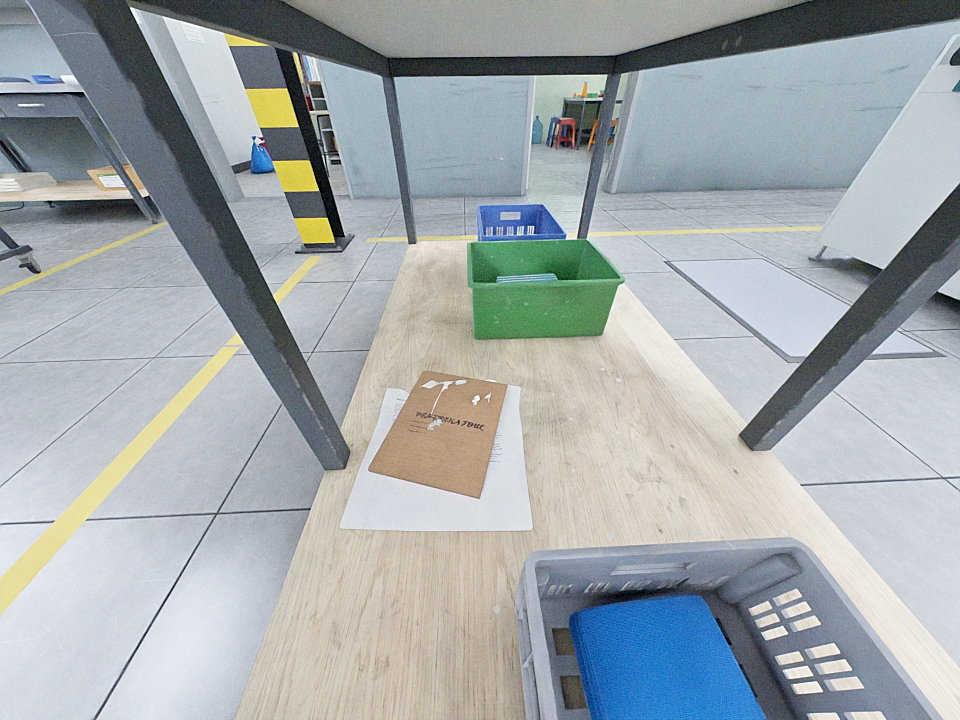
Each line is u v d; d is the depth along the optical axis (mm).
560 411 674
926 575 620
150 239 2194
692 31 693
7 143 2628
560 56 1074
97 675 524
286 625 404
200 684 514
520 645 370
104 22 211
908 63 2549
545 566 323
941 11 346
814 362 480
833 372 461
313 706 350
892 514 710
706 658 331
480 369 782
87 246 2100
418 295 1080
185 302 1497
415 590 432
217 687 512
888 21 389
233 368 1123
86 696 505
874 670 263
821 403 966
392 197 3024
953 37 1235
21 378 1095
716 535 481
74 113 2024
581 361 801
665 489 538
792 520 497
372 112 2602
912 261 370
